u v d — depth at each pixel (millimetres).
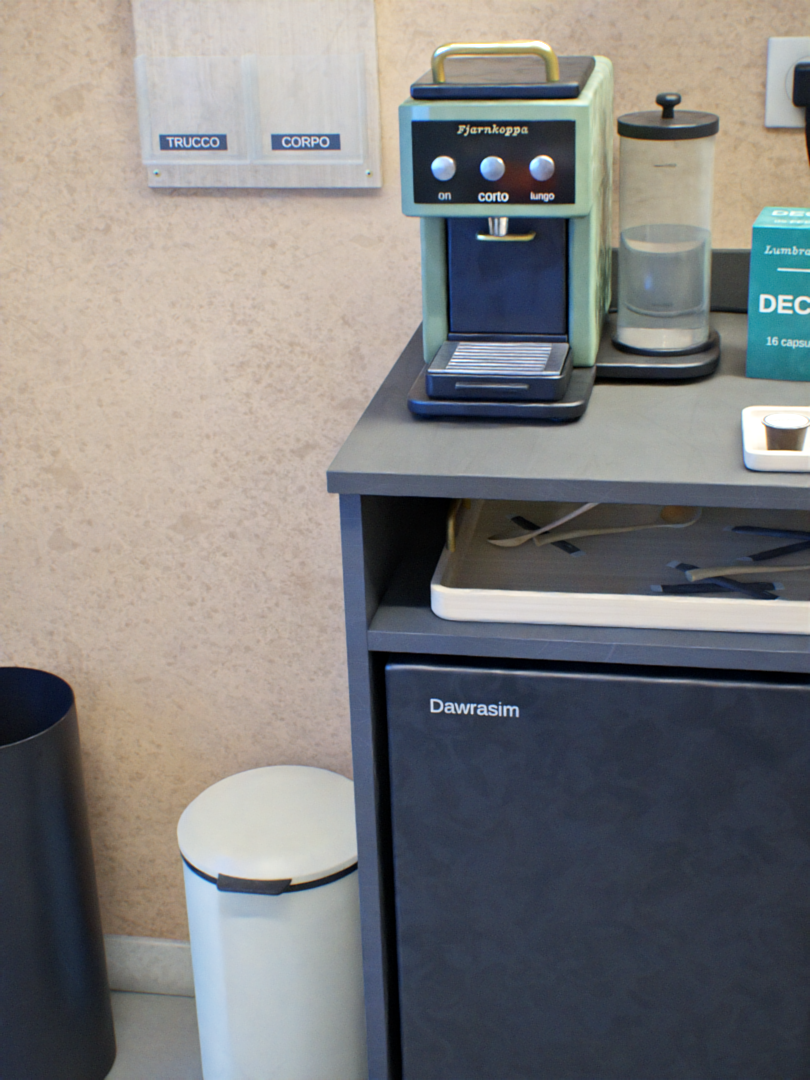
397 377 1575
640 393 1509
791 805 1423
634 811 1452
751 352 1528
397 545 1549
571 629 1420
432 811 1488
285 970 1839
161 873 2153
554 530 1600
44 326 1902
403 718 1458
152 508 1963
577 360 1510
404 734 1464
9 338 1915
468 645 1419
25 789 1864
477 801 1476
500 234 1426
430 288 1509
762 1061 1524
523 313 1501
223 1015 1889
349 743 2033
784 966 1483
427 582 1516
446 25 1703
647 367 1518
